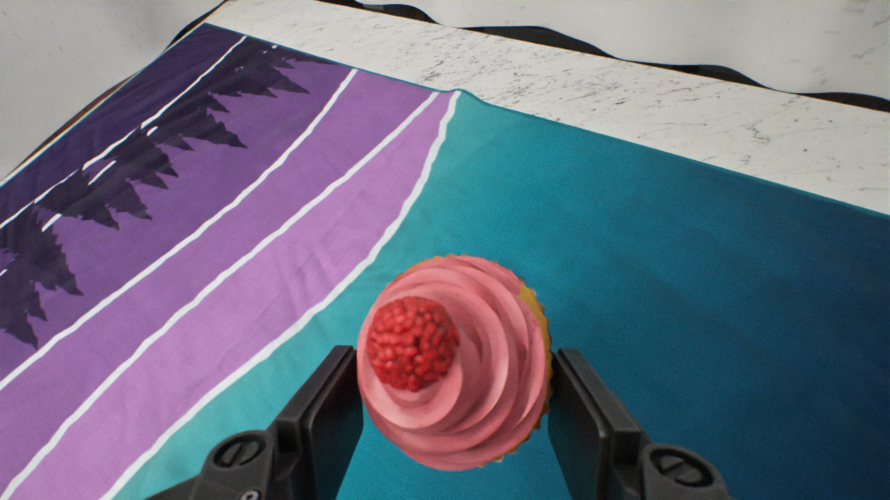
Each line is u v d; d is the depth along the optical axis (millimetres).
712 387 205
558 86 339
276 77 426
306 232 309
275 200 333
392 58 405
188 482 67
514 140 316
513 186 294
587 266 251
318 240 303
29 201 398
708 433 195
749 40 290
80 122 456
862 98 707
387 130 351
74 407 270
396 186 314
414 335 63
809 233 235
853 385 194
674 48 314
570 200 278
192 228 335
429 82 374
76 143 436
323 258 293
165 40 509
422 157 320
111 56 467
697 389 206
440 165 317
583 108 321
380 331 65
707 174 268
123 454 247
